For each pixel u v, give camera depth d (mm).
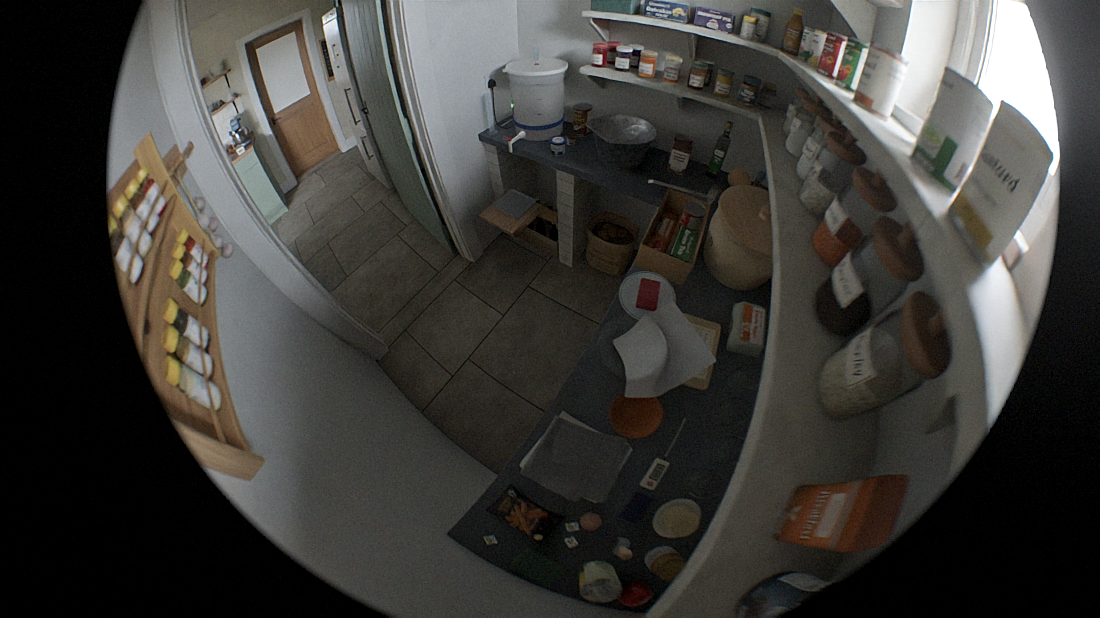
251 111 1400
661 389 483
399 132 1201
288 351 351
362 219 1951
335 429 272
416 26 852
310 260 1495
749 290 732
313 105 2322
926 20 167
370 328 1118
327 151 2724
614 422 436
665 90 983
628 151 1124
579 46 1292
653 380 481
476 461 758
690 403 480
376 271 1574
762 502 91
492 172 1634
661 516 248
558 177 1354
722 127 1158
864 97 245
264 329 301
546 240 1782
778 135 717
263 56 1404
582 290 1649
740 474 131
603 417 466
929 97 240
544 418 458
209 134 244
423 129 1113
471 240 1667
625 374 506
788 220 419
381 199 2177
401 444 469
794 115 665
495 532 204
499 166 1569
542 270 1754
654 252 743
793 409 171
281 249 584
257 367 179
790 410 172
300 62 1935
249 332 226
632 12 922
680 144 1146
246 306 273
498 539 189
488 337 1347
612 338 632
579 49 1302
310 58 1974
